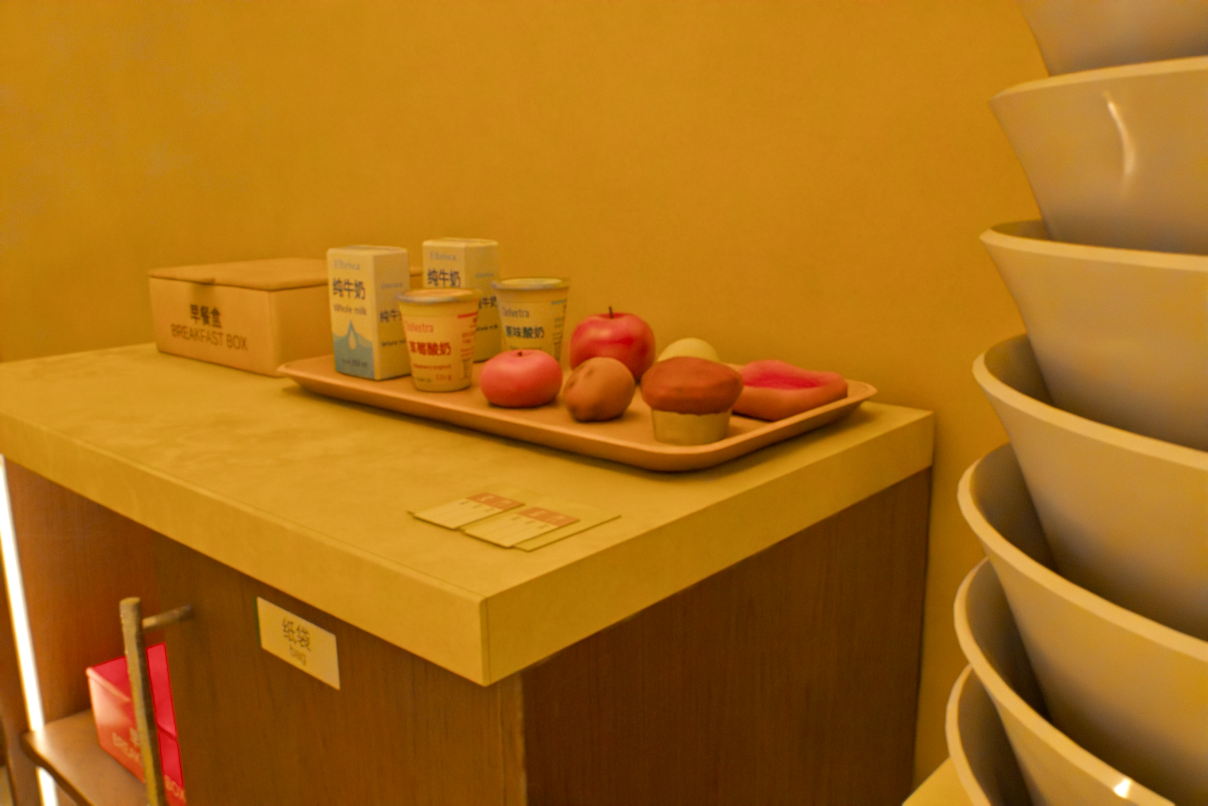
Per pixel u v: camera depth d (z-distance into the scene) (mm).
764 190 827
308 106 1225
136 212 1578
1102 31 123
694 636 554
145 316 1620
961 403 748
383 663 525
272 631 598
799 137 797
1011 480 182
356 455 654
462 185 1067
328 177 1223
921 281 752
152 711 654
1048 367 145
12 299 2010
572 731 487
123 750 974
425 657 463
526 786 468
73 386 886
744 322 863
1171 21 112
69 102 1675
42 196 1819
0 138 1908
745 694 603
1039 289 133
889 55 737
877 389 791
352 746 561
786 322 835
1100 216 127
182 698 706
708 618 562
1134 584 127
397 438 695
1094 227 129
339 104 1183
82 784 957
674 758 556
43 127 1764
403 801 536
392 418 752
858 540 685
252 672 626
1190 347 111
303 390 855
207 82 1371
